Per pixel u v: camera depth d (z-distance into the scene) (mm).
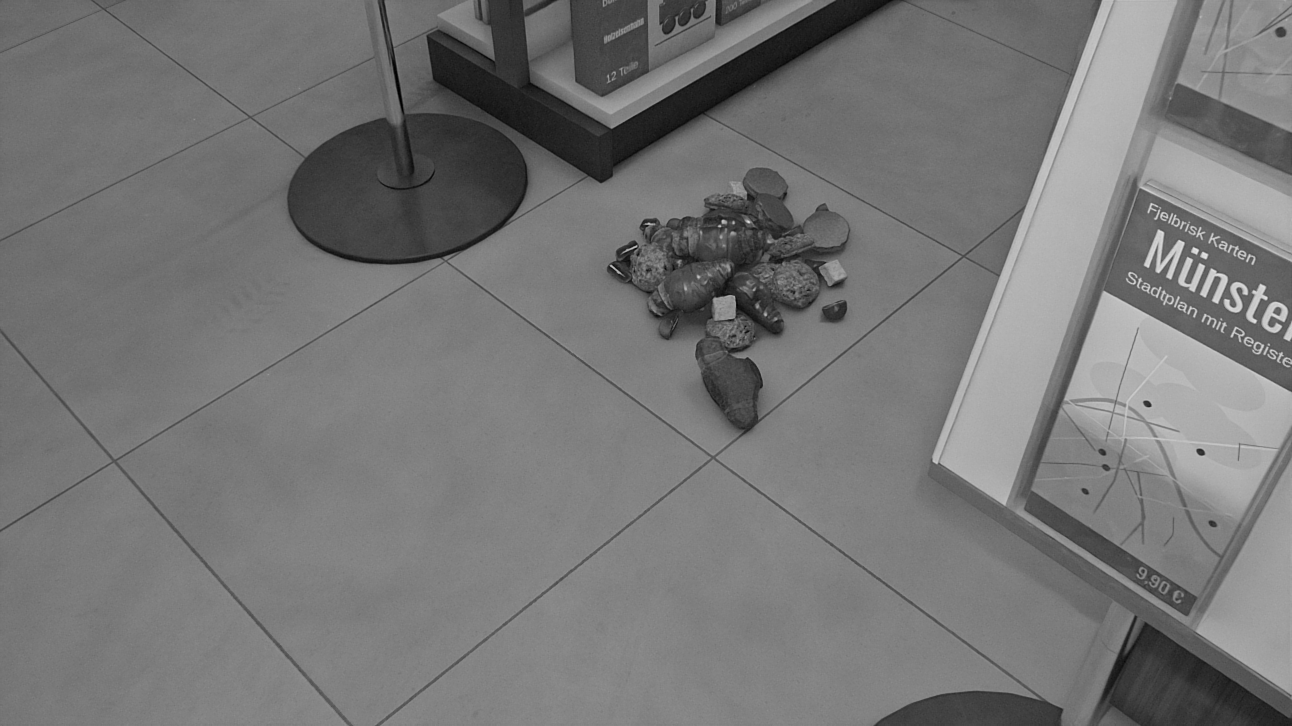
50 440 1774
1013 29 2524
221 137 2296
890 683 1483
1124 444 695
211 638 1539
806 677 1490
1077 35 2506
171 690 1488
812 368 1854
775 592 1577
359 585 1592
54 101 2394
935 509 1665
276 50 2508
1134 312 649
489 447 1754
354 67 2457
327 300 1975
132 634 1544
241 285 2004
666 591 1580
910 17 2561
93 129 2324
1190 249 608
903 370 1848
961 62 2438
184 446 1763
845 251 2040
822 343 1891
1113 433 697
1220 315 613
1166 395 659
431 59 2381
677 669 1501
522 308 1955
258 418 1799
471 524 1659
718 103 2344
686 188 2164
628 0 2055
